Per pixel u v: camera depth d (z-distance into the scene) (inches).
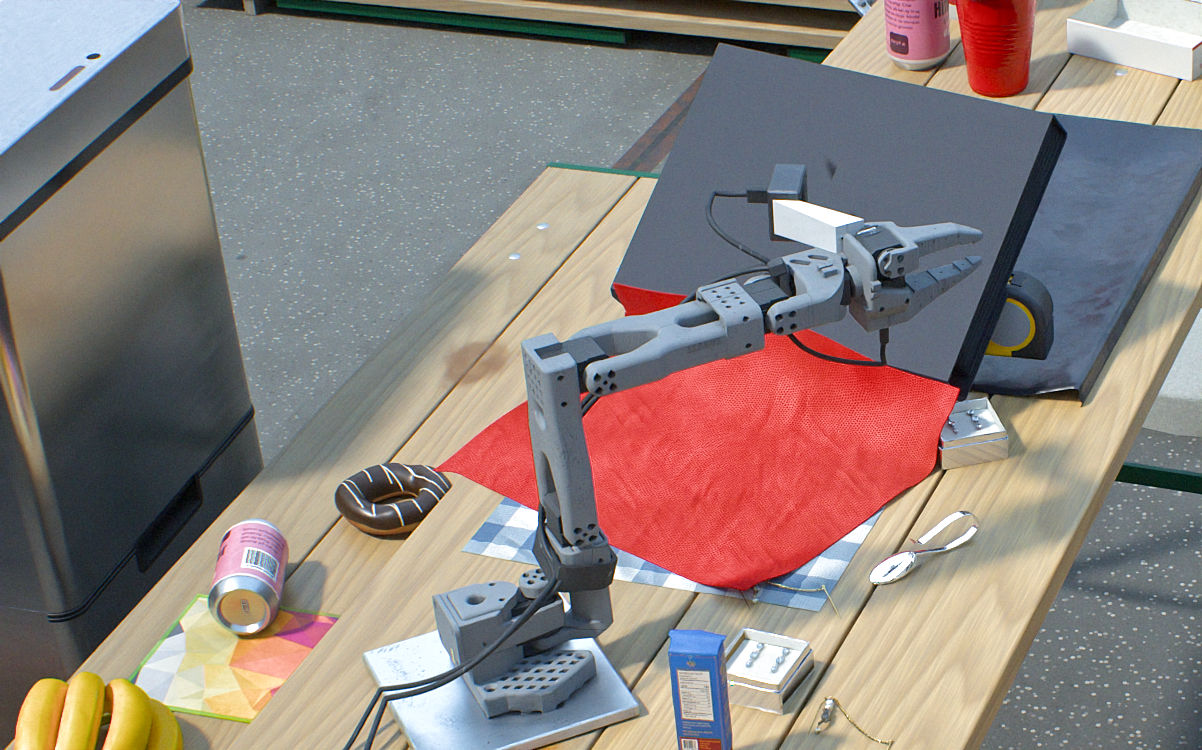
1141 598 128.68
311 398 147.46
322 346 152.35
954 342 83.98
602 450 84.87
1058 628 126.88
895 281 73.41
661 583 78.64
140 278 107.22
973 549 79.60
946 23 108.04
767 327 72.00
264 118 179.19
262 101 181.58
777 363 86.69
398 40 189.39
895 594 77.81
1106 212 97.47
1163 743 119.26
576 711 72.91
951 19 112.99
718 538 80.43
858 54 110.26
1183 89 106.27
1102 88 106.59
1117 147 101.54
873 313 73.30
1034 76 107.78
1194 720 120.56
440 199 167.58
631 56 185.09
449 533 81.32
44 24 105.81
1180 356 142.02
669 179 90.31
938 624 76.49
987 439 83.17
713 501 82.14
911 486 82.43
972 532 79.89
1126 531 133.54
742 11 183.39
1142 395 86.67
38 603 104.79
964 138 86.46
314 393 147.91
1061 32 111.43
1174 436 140.84
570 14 185.19
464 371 112.79
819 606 77.38
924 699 73.56
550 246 122.11
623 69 183.28
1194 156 99.85
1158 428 141.29
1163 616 127.37
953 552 79.51
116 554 107.68
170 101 107.89
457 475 105.94
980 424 84.04
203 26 193.49
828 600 77.68
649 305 89.01
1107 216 97.19
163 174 108.05
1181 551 131.88
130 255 106.24
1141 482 118.83
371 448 107.90
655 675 74.91
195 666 95.55
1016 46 104.83
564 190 126.89
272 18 194.08
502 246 122.31
